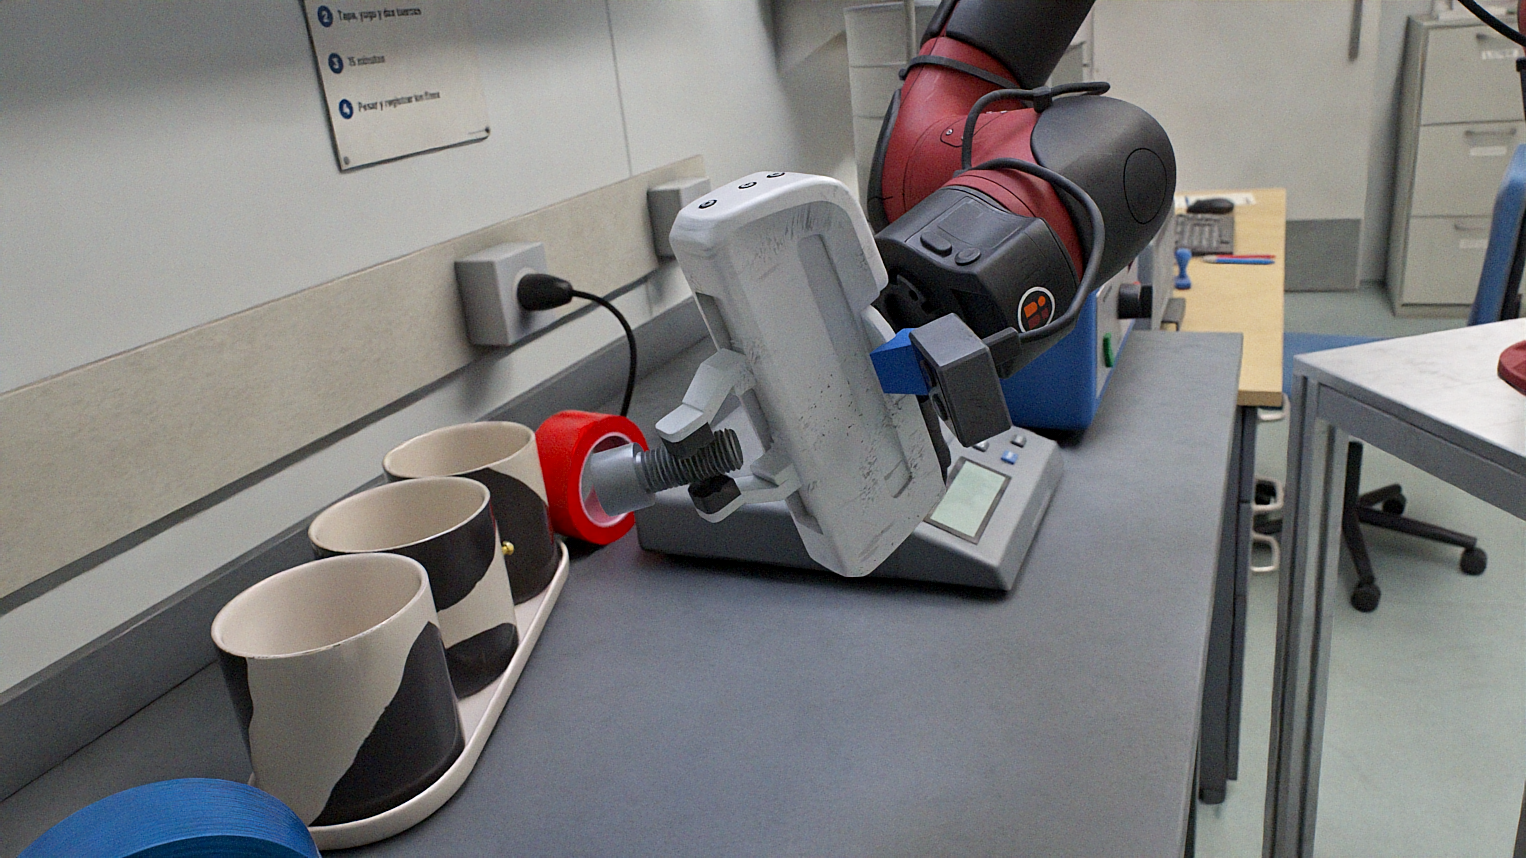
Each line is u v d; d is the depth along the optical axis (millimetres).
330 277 950
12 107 704
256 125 873
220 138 844
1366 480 2946
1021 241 506
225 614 643
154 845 434
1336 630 2314
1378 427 1011
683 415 493
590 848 609
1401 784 1873
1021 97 582
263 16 874
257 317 866
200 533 846
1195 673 701
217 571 851
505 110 1152
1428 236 4024
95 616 772
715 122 1583
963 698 702
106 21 758
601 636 819
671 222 1393
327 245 945
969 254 509
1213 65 4455
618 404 1317
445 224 1078
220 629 629
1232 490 1668
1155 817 586
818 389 509
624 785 656
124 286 779
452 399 1100
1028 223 514
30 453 712
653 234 1411
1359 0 4134
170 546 823
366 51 967
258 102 874
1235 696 1787
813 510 533
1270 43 4349
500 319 1072
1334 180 4432
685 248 475
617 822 626
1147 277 1615
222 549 864
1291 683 1211
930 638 771
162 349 793
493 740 712
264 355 874
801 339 497
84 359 756
